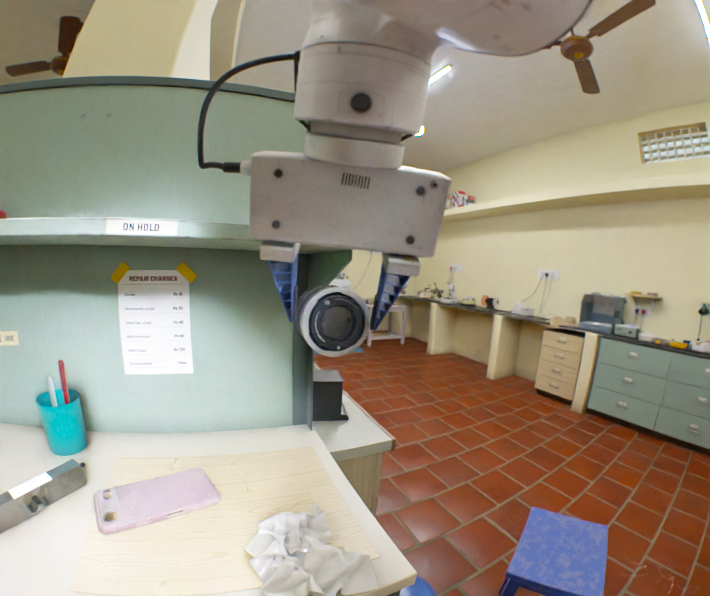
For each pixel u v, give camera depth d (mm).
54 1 818
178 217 420
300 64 156
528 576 506
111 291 384
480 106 2692
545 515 725
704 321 1578
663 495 1027
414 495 1440
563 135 2847
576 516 1103
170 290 426
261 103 451
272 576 196
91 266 365
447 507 1329
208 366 462
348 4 122
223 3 1165
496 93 2393
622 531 898
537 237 3327
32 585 95
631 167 2160
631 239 2251
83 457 304
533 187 3334
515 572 529
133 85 353
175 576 180
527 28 85
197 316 448
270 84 2537
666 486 1089
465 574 885
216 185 440
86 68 324
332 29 130
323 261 446
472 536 1104
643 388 1818
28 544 132
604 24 911
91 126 333
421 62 145
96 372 378
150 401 421
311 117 159
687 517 787
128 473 306
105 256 375
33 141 287
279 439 477
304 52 148
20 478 207
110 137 352
